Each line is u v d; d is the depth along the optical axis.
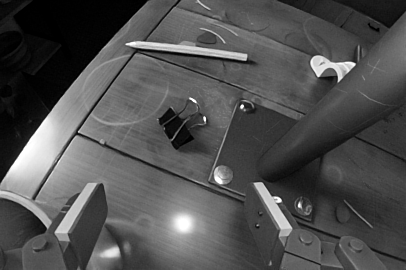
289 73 0.298
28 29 1.278
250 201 0.107
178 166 0.223
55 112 0.232
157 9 0.328
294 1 1.632
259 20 0.345
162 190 0.210
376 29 1.487
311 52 0.327
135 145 0.227
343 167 0.244
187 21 0.322
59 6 1.659
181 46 0.281
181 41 0.300
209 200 0.211
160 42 0.295
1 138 1.118
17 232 0.152
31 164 0.204
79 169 0.209
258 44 0.317
